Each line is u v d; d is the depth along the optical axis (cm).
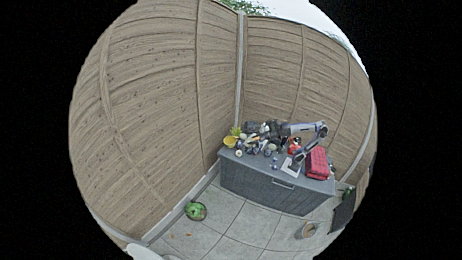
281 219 87.1
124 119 37.6
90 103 18.1
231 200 112.6
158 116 54.9
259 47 89.2
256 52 93.5
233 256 56.7
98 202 18.9
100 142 27.1
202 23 50.2
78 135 12.7
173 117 64.5
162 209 73.3
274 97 108.2
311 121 95.7
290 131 65.6
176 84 57.6
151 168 58.7
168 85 53.4
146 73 39.6
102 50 11.5
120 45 20.2
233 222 91.1
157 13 23.5
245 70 109.2
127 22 13.3
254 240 71.5
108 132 30.8
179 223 85.2
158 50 38.8
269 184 83.4
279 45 77.9
